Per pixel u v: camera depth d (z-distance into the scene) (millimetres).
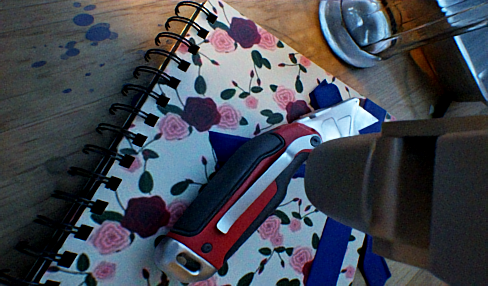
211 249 164
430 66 337
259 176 180
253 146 185
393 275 273
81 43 183
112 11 193
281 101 224
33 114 167
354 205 67
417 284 285
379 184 64
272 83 222
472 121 51
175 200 180
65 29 180
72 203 170
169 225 176
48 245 159
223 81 204
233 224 170
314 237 221
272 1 252
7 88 164
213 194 170
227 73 207
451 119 53
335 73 274
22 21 171
